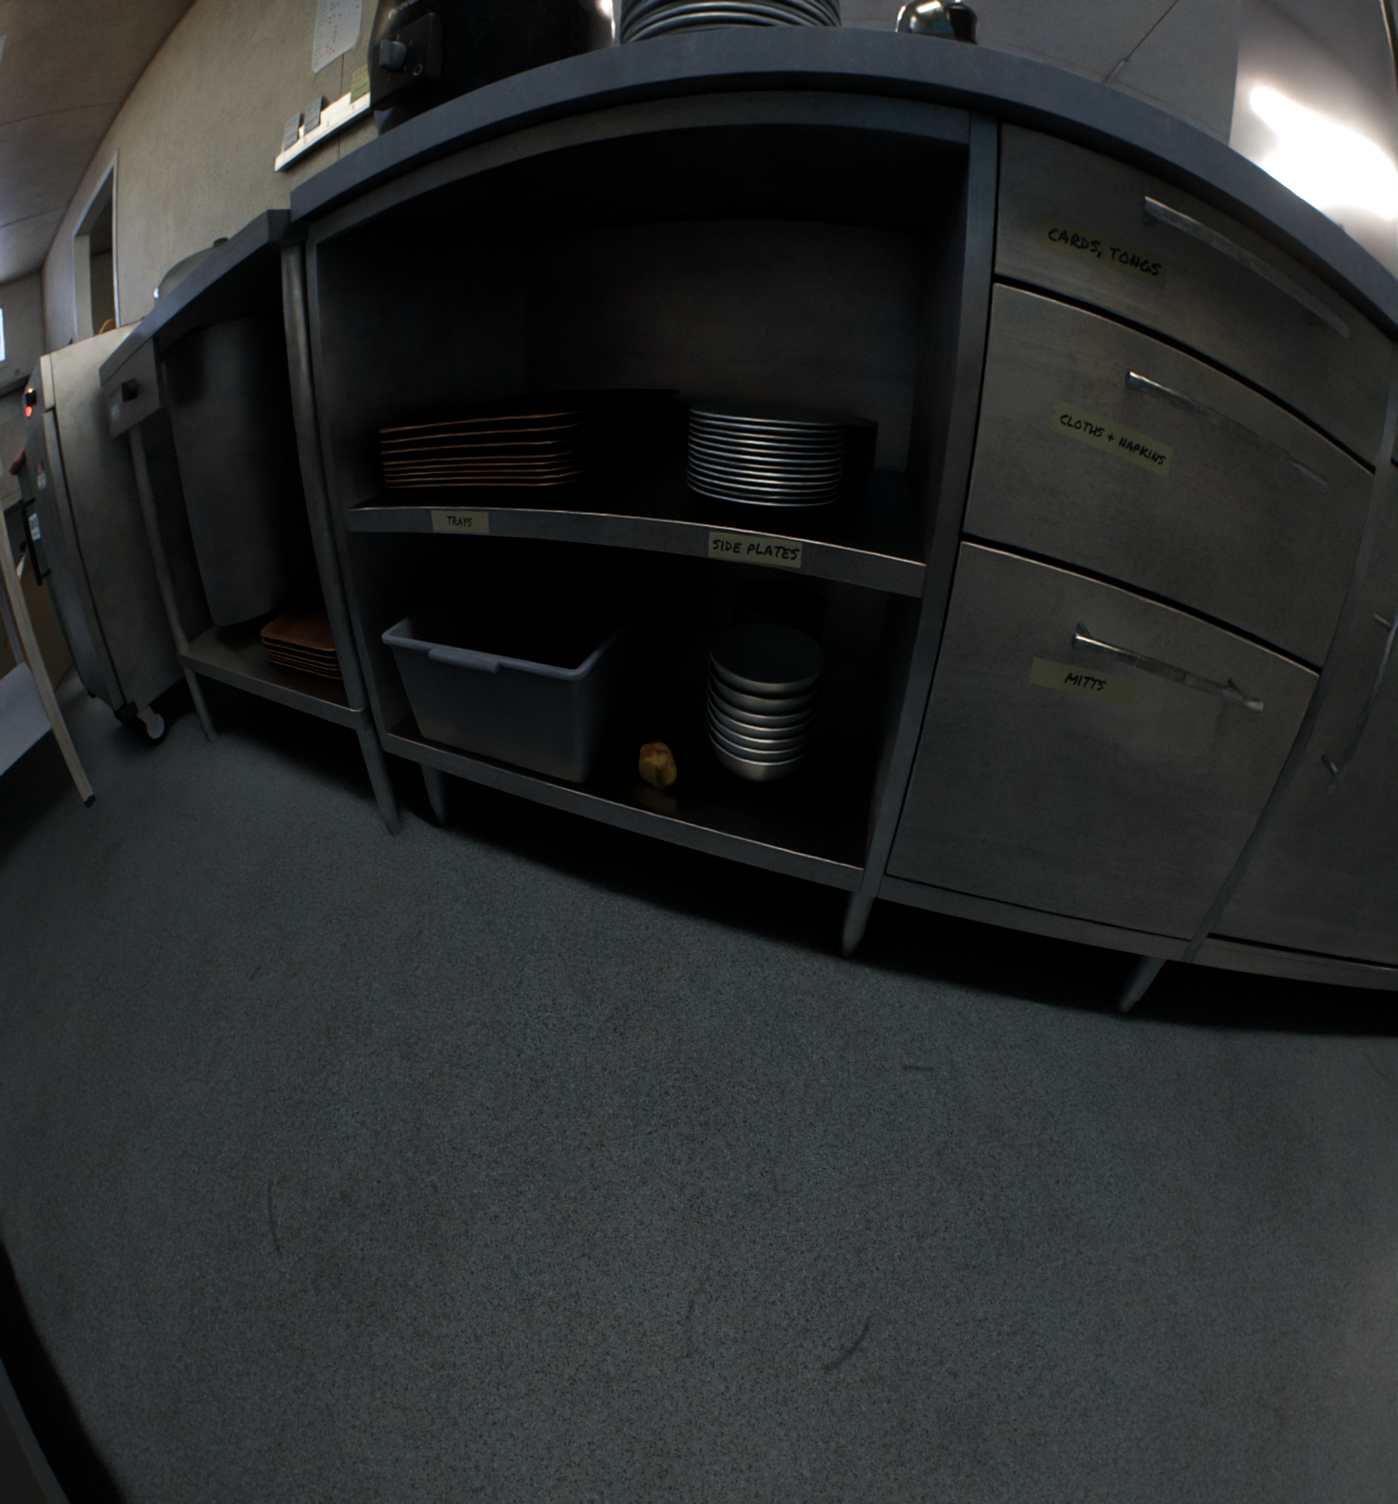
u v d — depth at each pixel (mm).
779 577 1052
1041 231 300
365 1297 403
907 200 543
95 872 759
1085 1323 371
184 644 1013
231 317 689
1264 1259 325
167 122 744
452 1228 486
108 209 1285
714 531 535
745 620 882
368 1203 485
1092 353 331
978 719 519
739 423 514
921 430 649
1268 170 287
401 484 645
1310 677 344
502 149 385
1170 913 529
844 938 779
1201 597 376
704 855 951
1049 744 502
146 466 794
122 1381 187
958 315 372
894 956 796
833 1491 295
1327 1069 483
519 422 569
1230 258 229
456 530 627
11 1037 419
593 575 1124
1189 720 429
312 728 1202
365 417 657
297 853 892
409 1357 367
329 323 543
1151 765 466
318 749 1138
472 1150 560
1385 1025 478
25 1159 299
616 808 738
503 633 1018
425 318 707
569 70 311
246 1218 422
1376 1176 293
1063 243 297
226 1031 603
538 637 1091
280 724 1212
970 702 515
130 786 984
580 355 955
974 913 631
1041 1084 616
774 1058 677
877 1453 320
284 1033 626
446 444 612
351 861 892
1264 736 395
